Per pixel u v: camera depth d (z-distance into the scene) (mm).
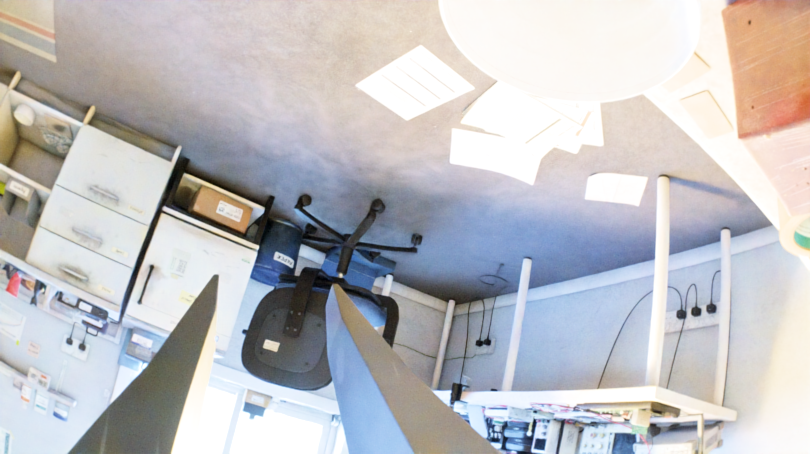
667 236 1553
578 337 2470
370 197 2319
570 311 2589
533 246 2394
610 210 1941
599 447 1823
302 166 2197
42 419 2119
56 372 2238
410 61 1465
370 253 2839
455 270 2905
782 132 182
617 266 2381
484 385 2938
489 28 177
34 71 1899
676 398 1343
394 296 3317
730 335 1735
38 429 2087
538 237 2298
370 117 1764
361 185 2234
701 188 1648
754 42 205
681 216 1844
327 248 3055
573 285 2626
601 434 1844
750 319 1676
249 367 2045
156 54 1667
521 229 2266
